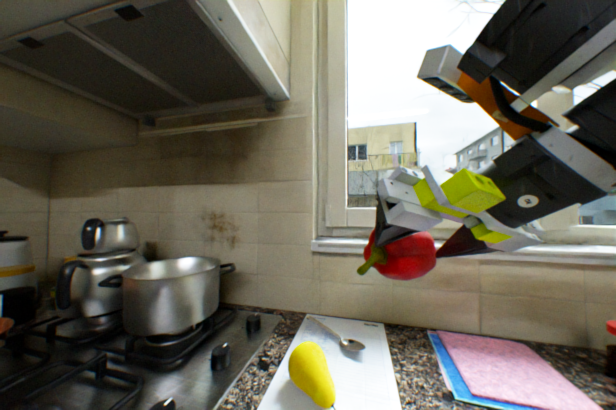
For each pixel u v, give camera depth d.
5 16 0.350
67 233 0.834
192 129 0.700
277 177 0.619
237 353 0.408
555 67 0.111
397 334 0.481
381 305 0.538
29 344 0.435
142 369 0.366
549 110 0.502
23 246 0.622
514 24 0.119
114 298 0.493
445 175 0.169
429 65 0.187
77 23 0.357
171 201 0.711
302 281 0.590
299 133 0.606
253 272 0.629
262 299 0.619
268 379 0.352
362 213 0.602
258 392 0.327
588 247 0.460
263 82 0.529
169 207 0.713
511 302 0.470
